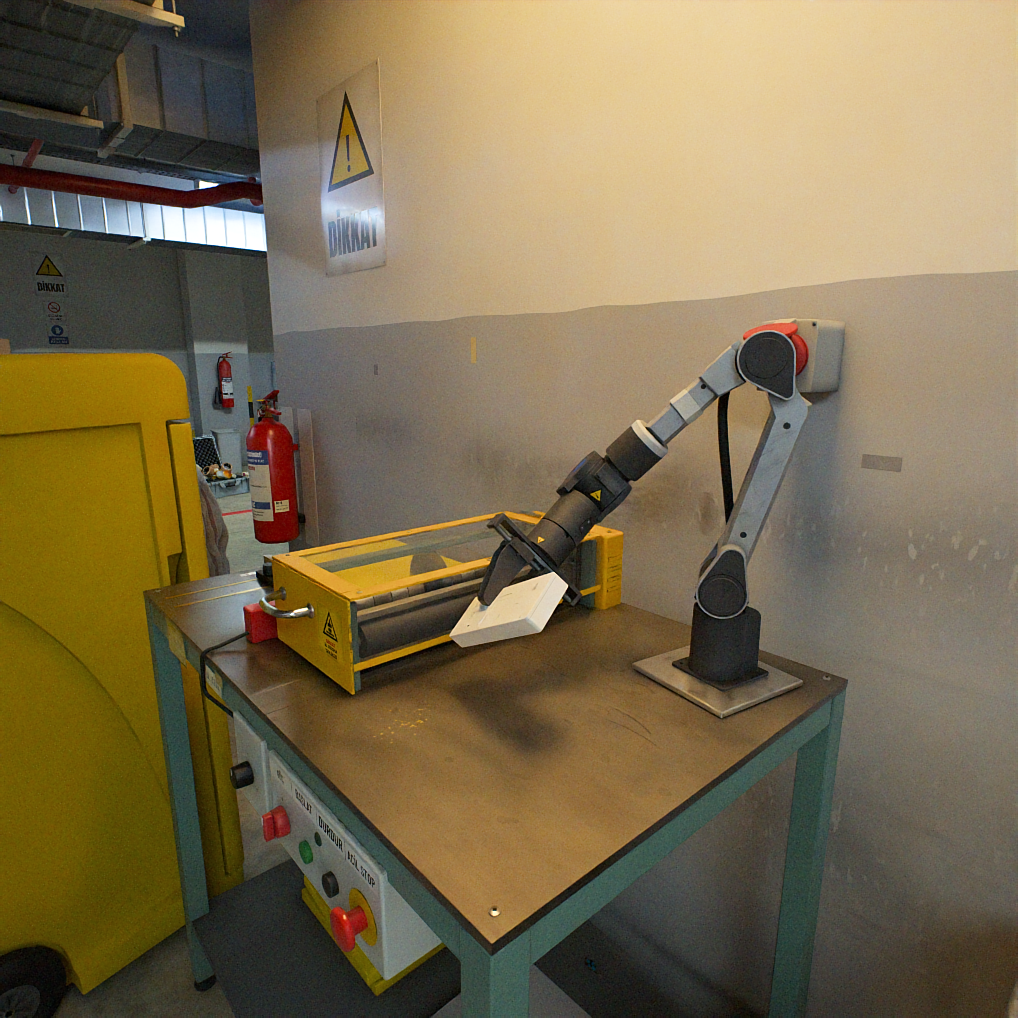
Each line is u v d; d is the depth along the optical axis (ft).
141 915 4.758
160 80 8.535
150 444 4.262
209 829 4.990
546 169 4.305
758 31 3.171
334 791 2.154
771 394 2.495
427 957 4.098
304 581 2.901
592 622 3.493
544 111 4.246
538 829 1.943
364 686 2.798
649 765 2.253
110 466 4.134
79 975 4.375
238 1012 3.770
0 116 7.833
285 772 2.443
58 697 4.127
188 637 3.299
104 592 4.206
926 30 2.674
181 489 4.465
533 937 1.677
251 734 2.691
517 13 4.298
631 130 3.780
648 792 2.111
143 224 17.451
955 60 2.617
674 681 2.783
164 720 4.050
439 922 1.753
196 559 4.618
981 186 2.613
